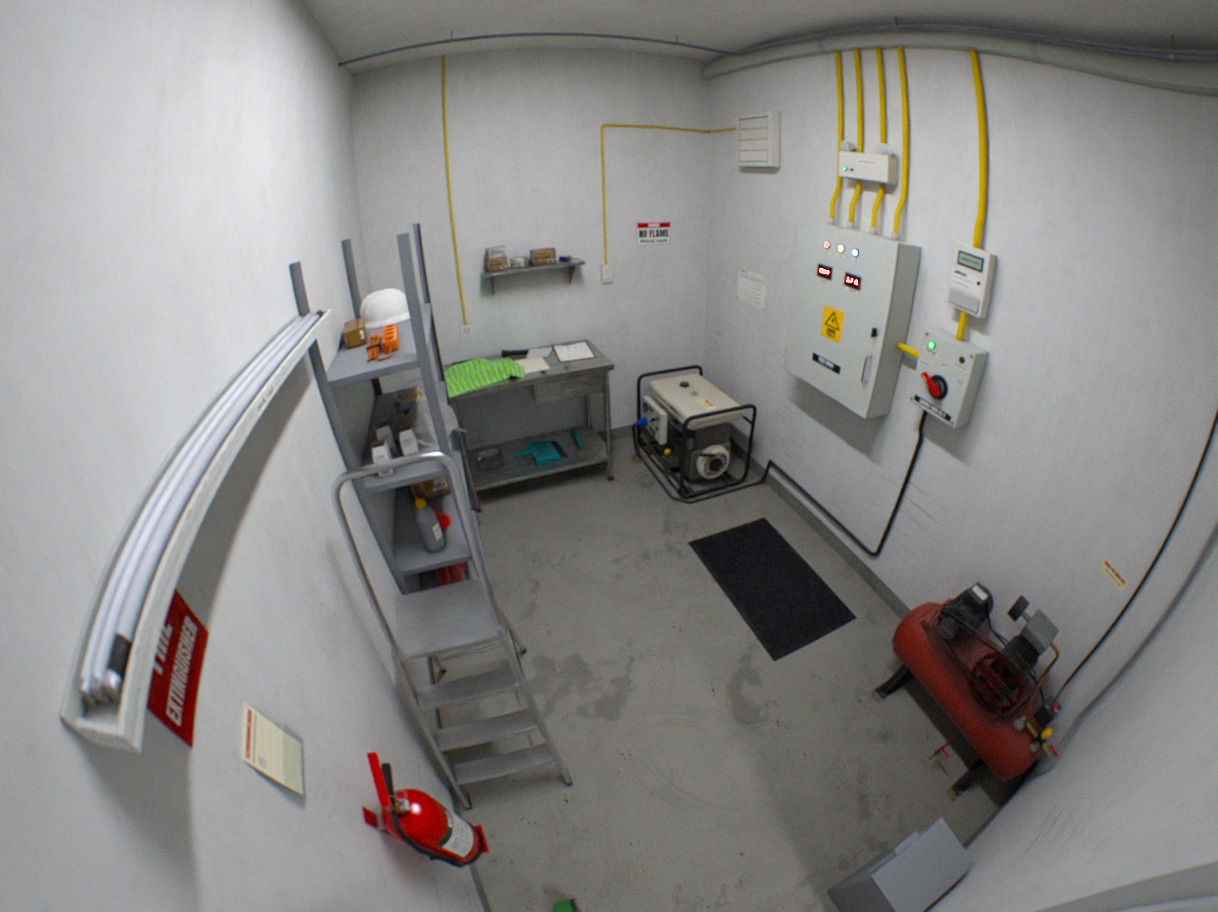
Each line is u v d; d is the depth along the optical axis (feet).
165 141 0.893
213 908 0.377
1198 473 1.418
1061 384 3.417
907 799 4.106
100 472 0.840
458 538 6.233
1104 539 2.983
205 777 0.910
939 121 3.626
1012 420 4.249
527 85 6.653
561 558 8.389
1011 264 3.632
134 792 0.424
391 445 5.417
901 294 5.161
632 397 11.392
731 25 4.911
